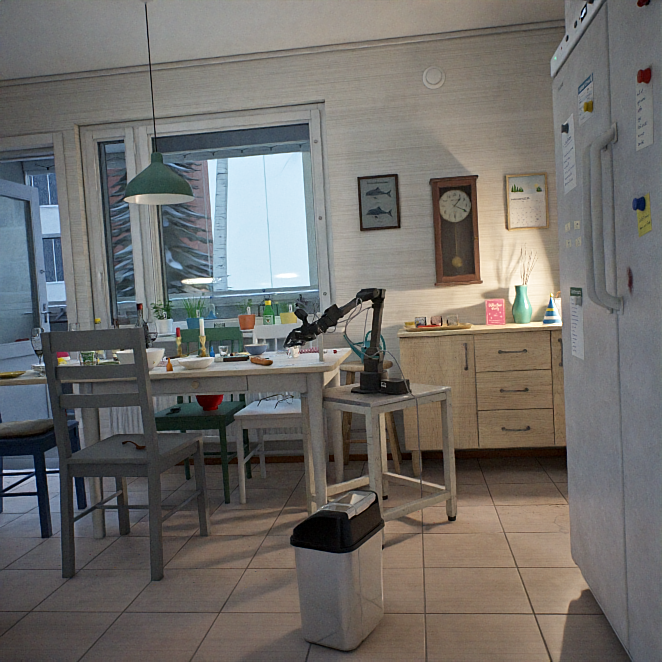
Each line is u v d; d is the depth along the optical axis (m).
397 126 3.783
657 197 1.239
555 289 3.730
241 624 2.028
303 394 2.856
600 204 1.475
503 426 3.398
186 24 3.387
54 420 2.449
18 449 2.904
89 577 2.452
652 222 1.272
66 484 2.465
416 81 3.754
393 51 3.760
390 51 3.762
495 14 3.488
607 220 1.564
